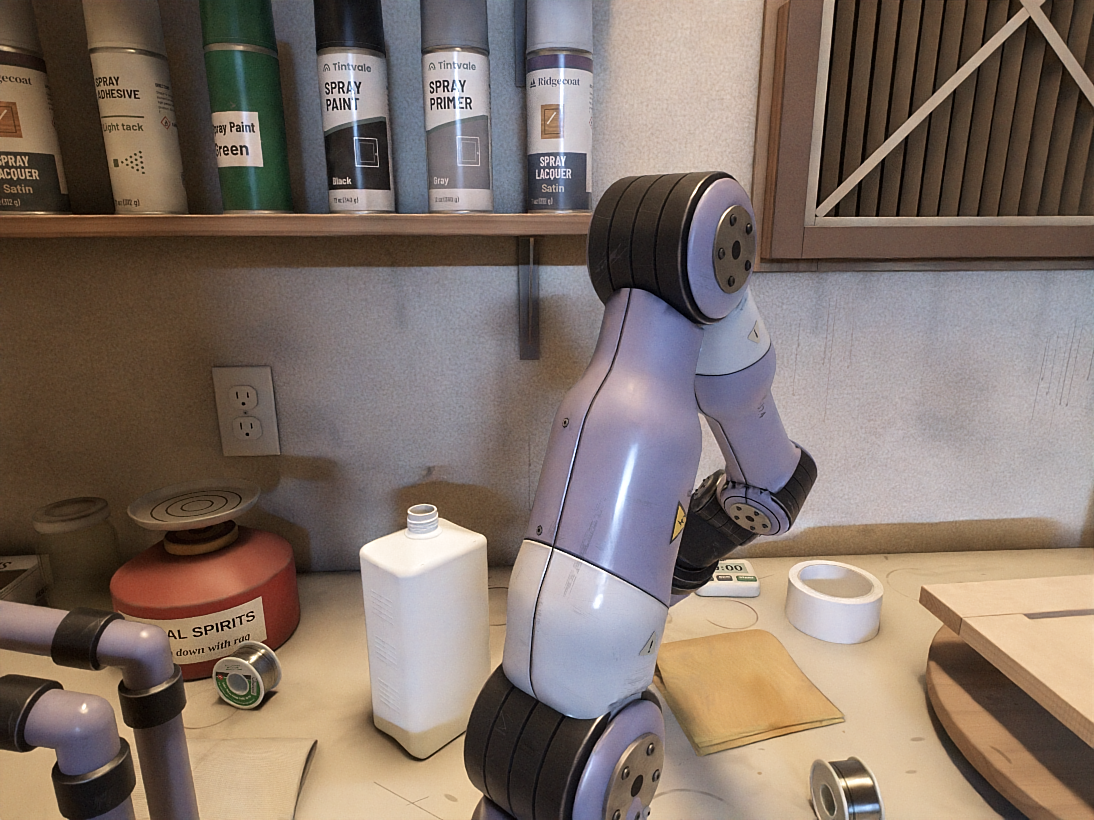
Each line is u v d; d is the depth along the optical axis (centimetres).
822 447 91.0
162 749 28.1
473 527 91.1
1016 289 87.0
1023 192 81.8
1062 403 91.4
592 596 27.6
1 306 80.4
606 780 27.8
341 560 91.2
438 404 86.5
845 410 89.9
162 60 65.5
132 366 83.0
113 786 23.5
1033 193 81.1
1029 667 53.4
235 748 56.7
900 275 85.6
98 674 70.3
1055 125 79.9
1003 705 59.4
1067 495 95.0
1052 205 81.5
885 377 89.0
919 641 75.2
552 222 62.2
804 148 76.4
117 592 69.0
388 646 57.4
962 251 80.4
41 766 58.3
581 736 27.8
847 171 79.7
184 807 29.2
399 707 58.2
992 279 86.4
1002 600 62.9
